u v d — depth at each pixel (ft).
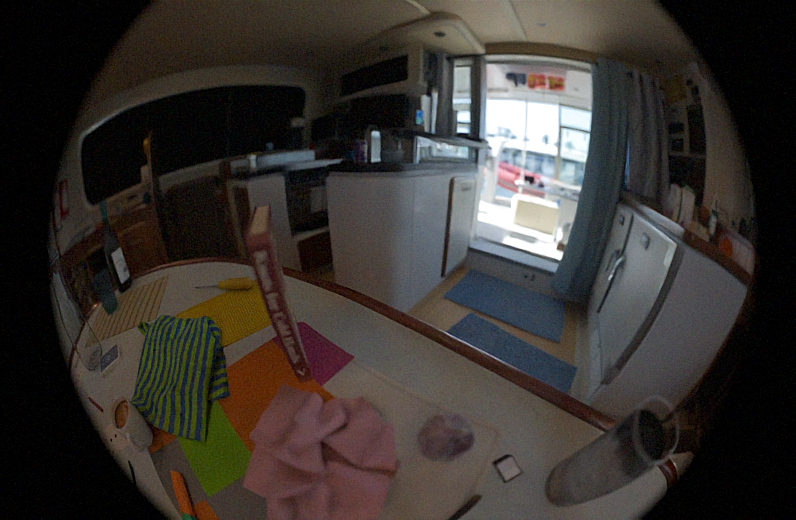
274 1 1.558
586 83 4.912
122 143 1.619
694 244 0.770
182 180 3.968
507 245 6.494
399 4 2.436
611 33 1.276
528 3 1.720
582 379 2.700
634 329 1.531
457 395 0.765
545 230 10.054
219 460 0.331
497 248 6.288
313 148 6.337
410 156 6.801
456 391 0.784
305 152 6.167
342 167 3.126
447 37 3.572
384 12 2.713
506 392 0.752
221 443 0.402
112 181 1.744
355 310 1.257
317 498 0.323
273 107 5.255
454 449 0.469
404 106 5.643
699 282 0.741
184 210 5.982
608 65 2.088
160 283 1.196
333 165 3.239
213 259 1.668
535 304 4.811
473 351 0.938
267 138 5.760
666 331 1.114
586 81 4.756
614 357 1.770
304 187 4.836
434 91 5.196
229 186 4.595
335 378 0.820
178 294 1.145
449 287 5.659
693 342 0.748
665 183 2.204
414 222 3.749
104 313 0.543
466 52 4.262
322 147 6.817
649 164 2.458
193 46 1.563
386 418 0.668
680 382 0.804
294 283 1.474
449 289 5.576
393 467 0.463
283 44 3.308
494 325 4.253
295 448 0.437
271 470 0.364
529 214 10.355
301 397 0.703
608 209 3.382
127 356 0.452
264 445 0.448
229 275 1.493
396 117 5.842
